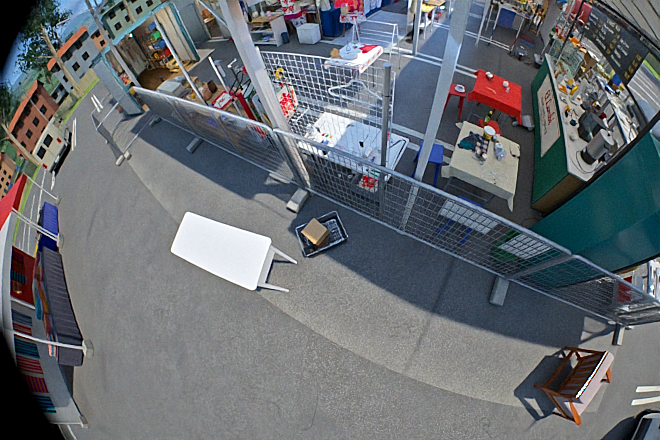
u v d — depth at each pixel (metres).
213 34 6.373
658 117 0.691
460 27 0.577
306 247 2.312
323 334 2.023
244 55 1.095
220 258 1.635
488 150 2.104
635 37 0.768
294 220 2.600
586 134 1.889
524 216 2.519
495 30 5.361
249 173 2.939
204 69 4.740
